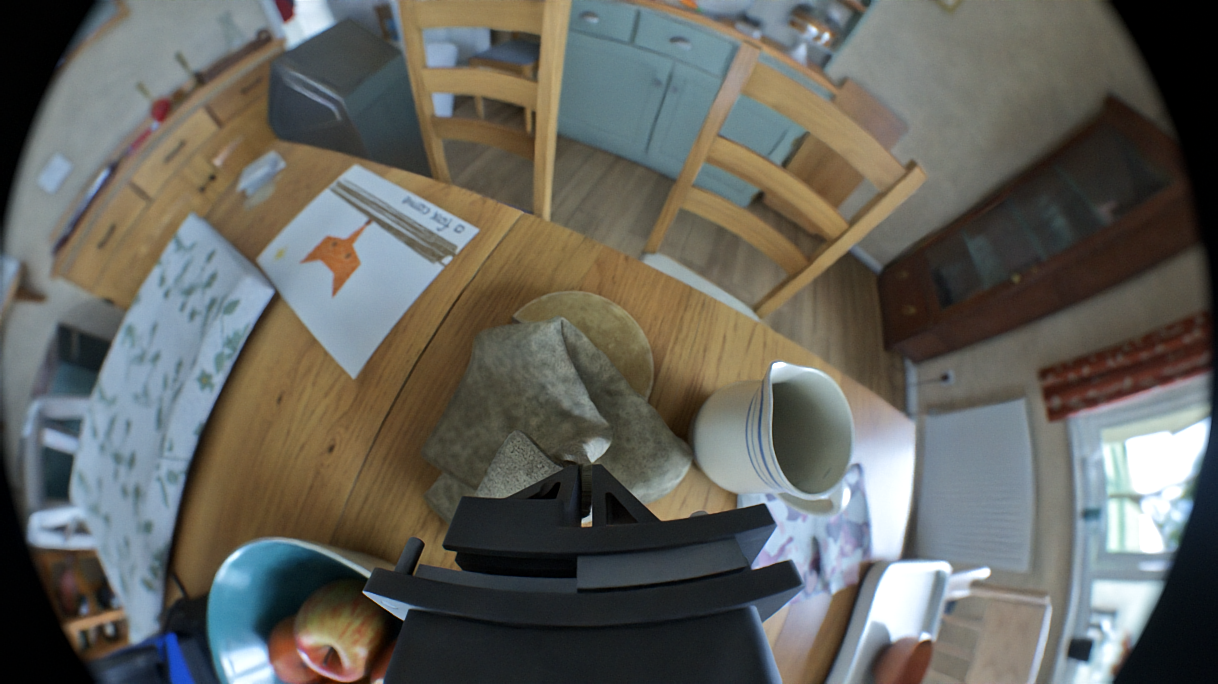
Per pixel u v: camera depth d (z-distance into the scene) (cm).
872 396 30.8
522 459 13.2
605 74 102.6
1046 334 47.1
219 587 6.1
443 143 134.4
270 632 8.2
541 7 27.3
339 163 30.3
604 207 131.4
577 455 12.1
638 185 141.3
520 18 29.9
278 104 30.6
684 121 111.1
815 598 20.6
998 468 55.1
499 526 6.2
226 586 6.6
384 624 12.1
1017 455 48.1
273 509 15.5
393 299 25.0
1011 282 56.6
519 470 13.1
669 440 20.5
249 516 14.2
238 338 17.8
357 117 42.2
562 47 33.3
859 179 114.2
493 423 21.9
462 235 28.6
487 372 23.5
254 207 25.4
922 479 96.6
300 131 39.1
